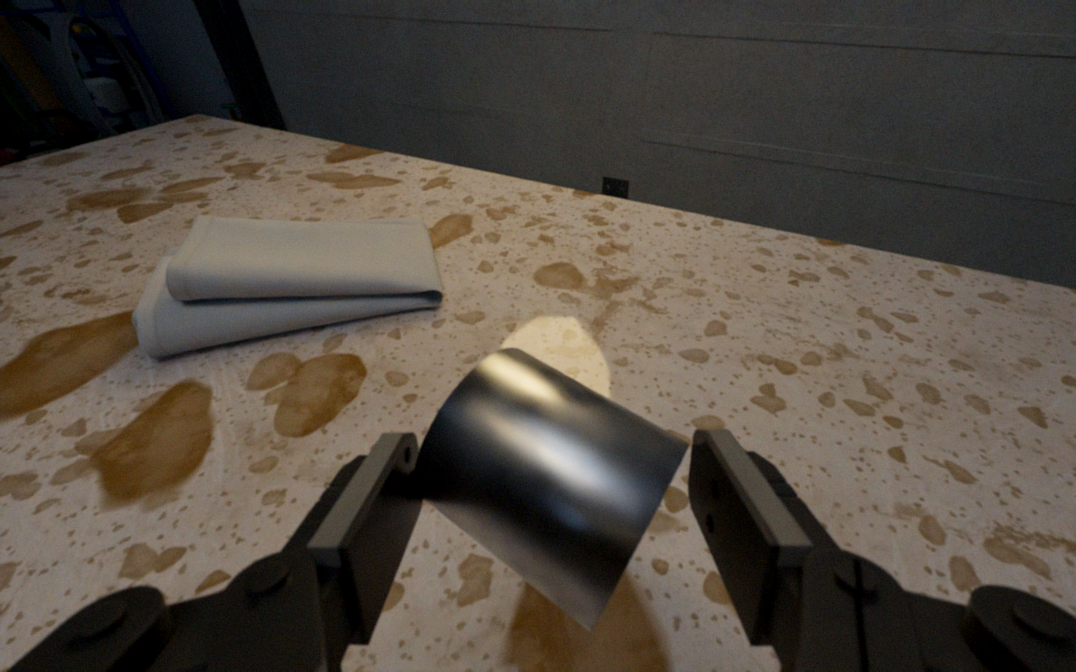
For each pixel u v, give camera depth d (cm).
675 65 82.6
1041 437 28.7
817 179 82.7
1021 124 66.1
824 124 77.3
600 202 55.7
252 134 78.1
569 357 34.9
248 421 30.5
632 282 42.5
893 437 28.9
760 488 8.0
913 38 66.0
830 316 38.3
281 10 117.2
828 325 37.4
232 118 153.4
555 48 90.7
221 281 33.9
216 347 36.3
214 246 36.1
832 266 44.1
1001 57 63.1
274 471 27.6
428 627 21.2
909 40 66.3
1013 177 70.0
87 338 37.3
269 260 36.0
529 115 101.9
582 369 33.9
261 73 134.6
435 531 24.6
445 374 33.7
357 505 7.9
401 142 125.0
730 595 8.4
